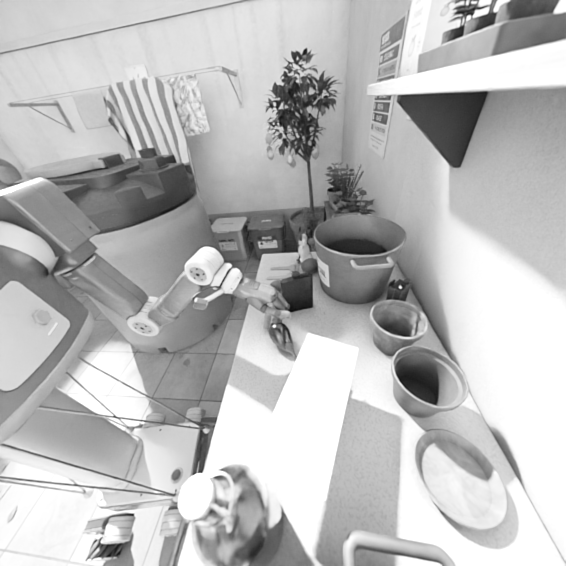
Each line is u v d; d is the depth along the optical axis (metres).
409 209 0.761
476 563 0.309
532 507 0.342
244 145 2.215
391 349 0.537
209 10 1.670
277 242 2.375
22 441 0.537
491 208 0.421
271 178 2.390
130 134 1.817
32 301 0.429
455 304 0.534
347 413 0.471
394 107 0.864
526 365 0.361
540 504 0.345
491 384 0.433
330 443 0.340
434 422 0.441
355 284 0.644
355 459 0.411
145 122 1.758
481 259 0.449
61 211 0.481
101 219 1.055
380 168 1.048
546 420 0.333
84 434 0.685
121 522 0.797
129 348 1.767
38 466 0.600
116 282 0.600
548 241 0.323
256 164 2.316
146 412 1.363
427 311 0.663
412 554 0.275
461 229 0.506
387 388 0.501
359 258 0.575
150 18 1.710
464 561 0.311
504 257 0.396
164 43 1.805
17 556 0.952
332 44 1.722
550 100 0.315
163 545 0.929
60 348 0.452
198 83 1.756
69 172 1.176
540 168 0.331
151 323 0.645
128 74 1.943
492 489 0.356
